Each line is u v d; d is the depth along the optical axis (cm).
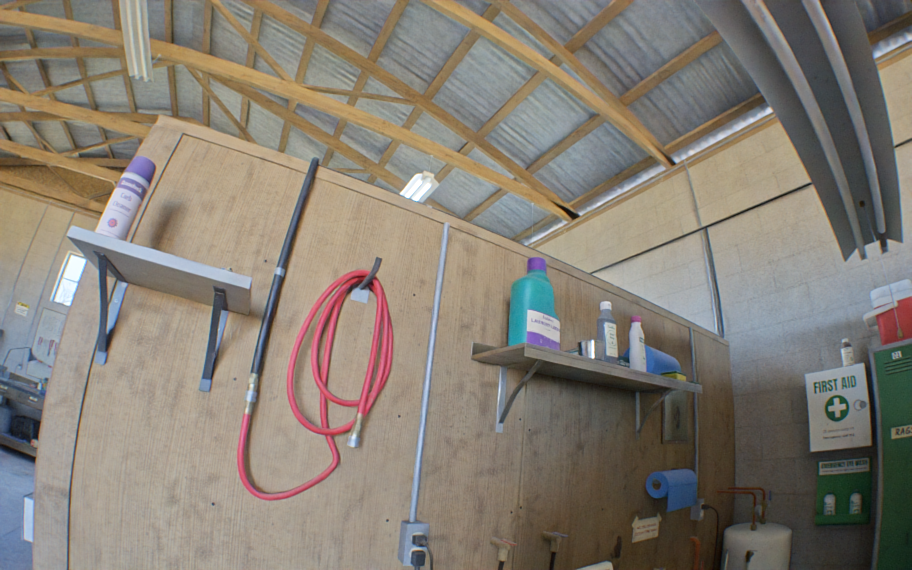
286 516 71.5
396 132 295.3
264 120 409.9
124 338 62.8
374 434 87.4
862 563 100.0
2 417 260.5
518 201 419.2
